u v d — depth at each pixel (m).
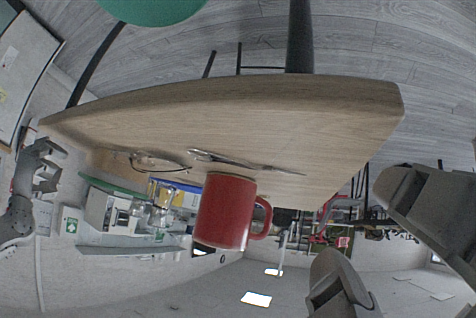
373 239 1.597
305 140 0.112
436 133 1.023
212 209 0.226
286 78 0.088
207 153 0.168
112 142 0.220
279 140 0.119
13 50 0.428
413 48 0.549
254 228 7.885
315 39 0.753
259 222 7.427
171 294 2.791
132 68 1.183
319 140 0.107
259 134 0.117
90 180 0.242
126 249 2.121
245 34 0.822
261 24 0.747
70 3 0.545
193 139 0.149
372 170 2.187
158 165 0.304
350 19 0.584
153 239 2.724
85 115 0.149
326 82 0.081
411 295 2.469
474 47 0.267
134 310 1.831
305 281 4.886
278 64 0.977
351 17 0.573
